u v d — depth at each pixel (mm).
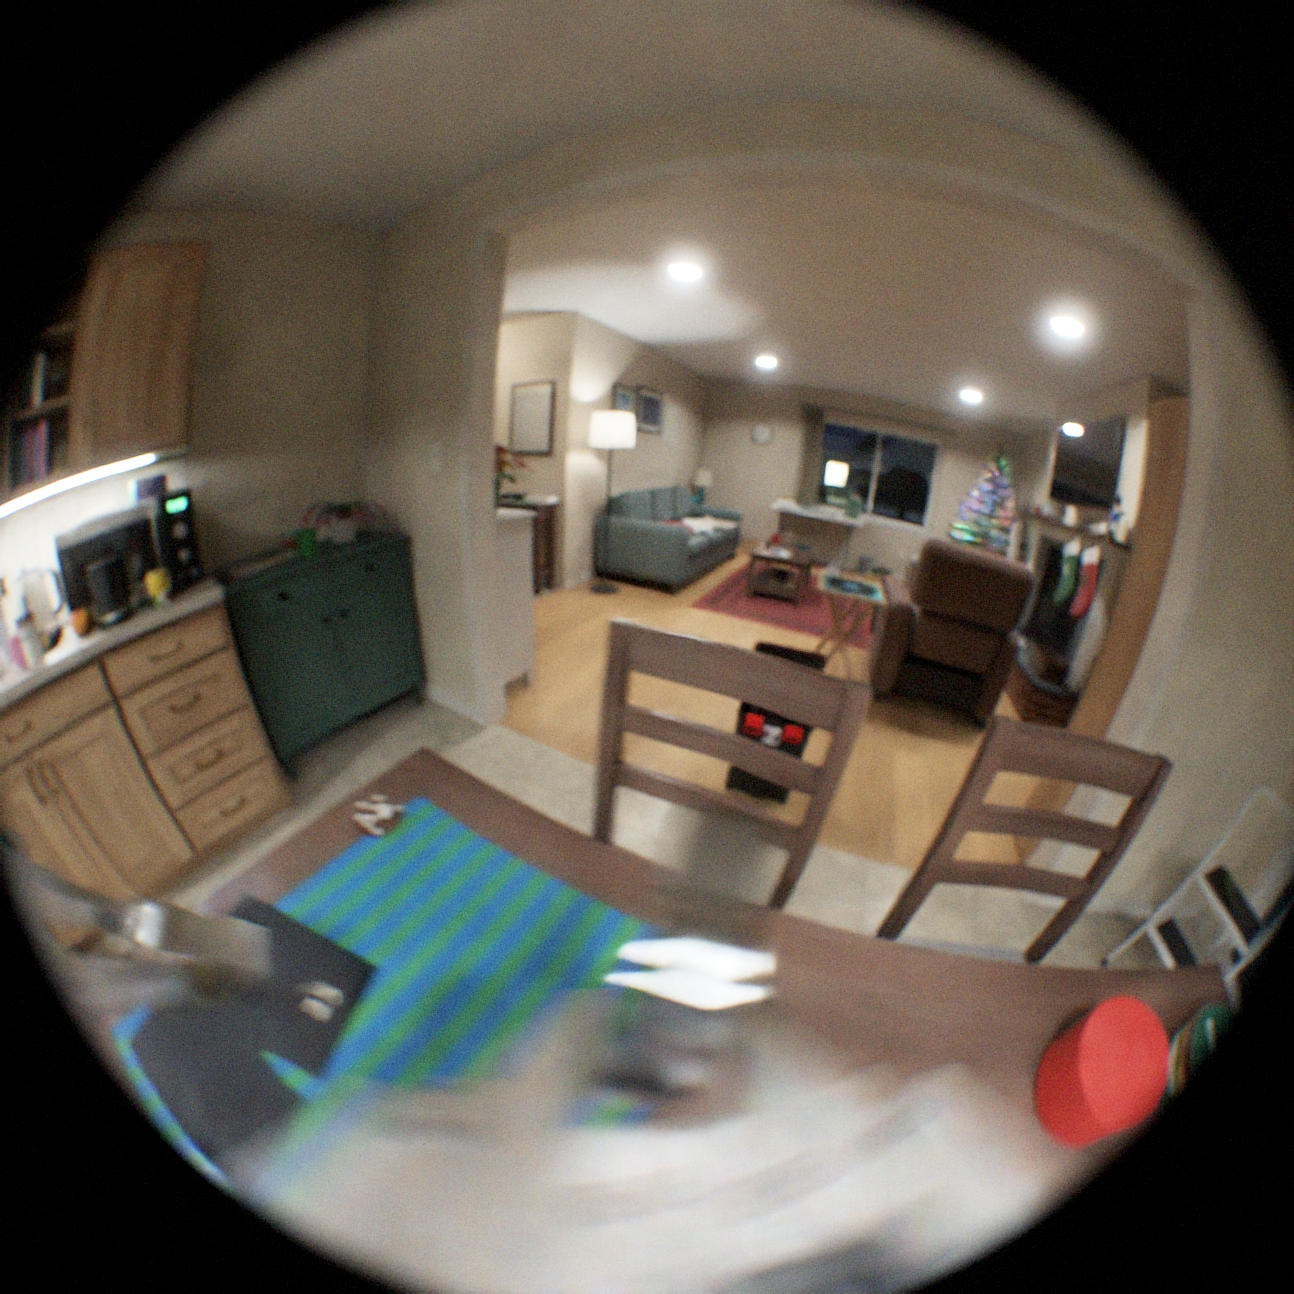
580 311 2913
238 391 1043
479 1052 268
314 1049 210
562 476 3487
